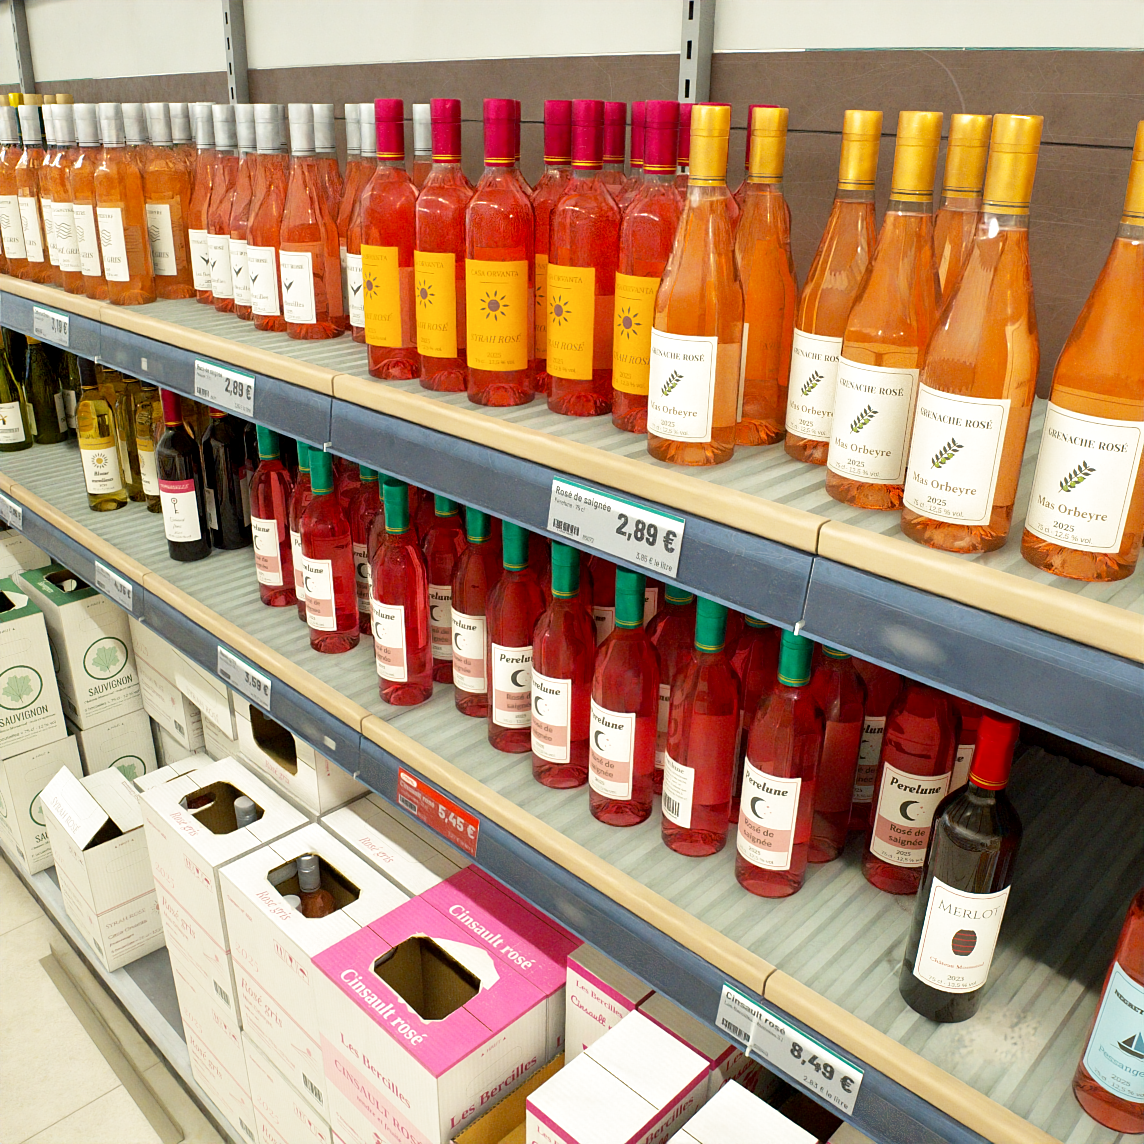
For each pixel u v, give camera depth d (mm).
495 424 1001
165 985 2080
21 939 2410
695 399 909
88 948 2164
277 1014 1466
